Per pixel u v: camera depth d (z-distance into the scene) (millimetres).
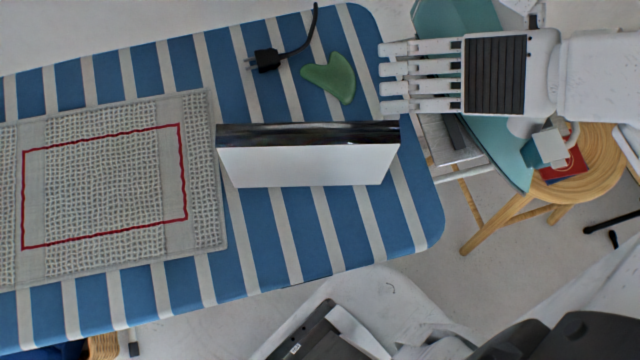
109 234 548
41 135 587
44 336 514
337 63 620
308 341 892
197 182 570
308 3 758
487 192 1498
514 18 493
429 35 608
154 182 569
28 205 558
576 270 1423
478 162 1530
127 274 537
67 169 573
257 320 1364
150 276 536
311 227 557
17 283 529
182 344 1341
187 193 565
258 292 538
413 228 558
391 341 992
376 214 563
